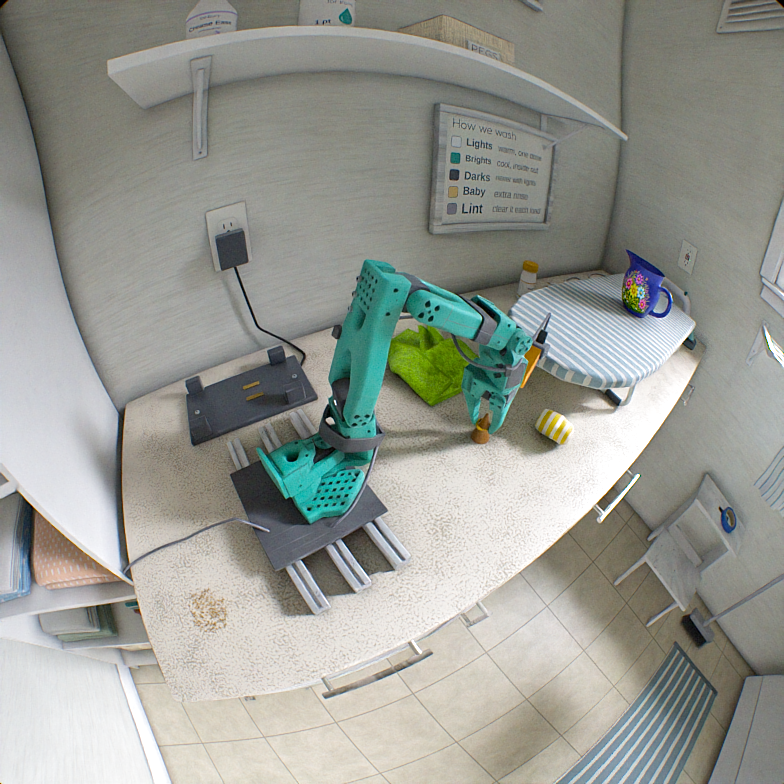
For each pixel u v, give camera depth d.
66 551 0.290
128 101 0.183
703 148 0.393
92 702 0.280
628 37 0.306
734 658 0.419
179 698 0.173
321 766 0.488
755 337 0.523
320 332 0.678
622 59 0.398
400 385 0.566
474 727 0.643
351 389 0.296
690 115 0.351
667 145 0.526
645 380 0.601
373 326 0.263
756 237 0.378
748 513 0.594
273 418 0.506
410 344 0.644
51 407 0.247
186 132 0.300
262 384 0.544
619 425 0.504
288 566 0.321
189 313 0.518
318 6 0.151
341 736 0.620
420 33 0.243
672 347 0.510
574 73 0.449
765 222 0.319
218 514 0.380
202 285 0.501
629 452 0.459
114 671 0.495
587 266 1.070
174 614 0.264
